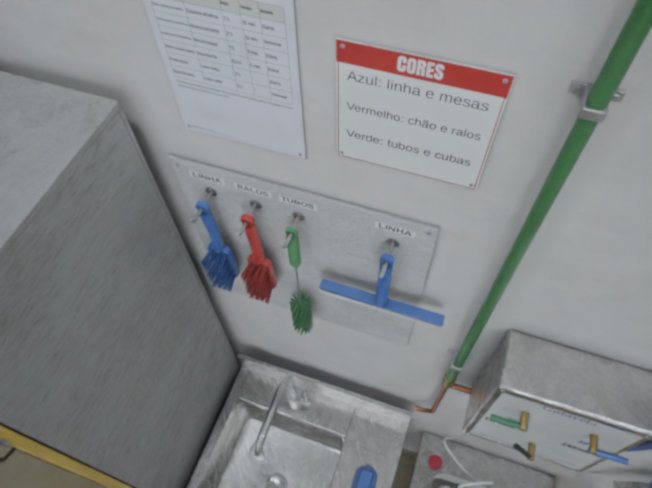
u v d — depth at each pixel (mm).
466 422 1236
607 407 956
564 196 709
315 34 632
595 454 993
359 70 649
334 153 796
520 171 699
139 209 938
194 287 1252
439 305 1065
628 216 700
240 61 704
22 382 772
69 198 759
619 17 500
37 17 772
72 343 860
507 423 1022
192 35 695
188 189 1010
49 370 823
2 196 708
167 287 1122
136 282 997
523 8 523
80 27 759
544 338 1031
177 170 968
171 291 1145
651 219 691
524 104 613
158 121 879
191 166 942
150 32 721
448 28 568
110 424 1052
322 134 770
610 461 1449
